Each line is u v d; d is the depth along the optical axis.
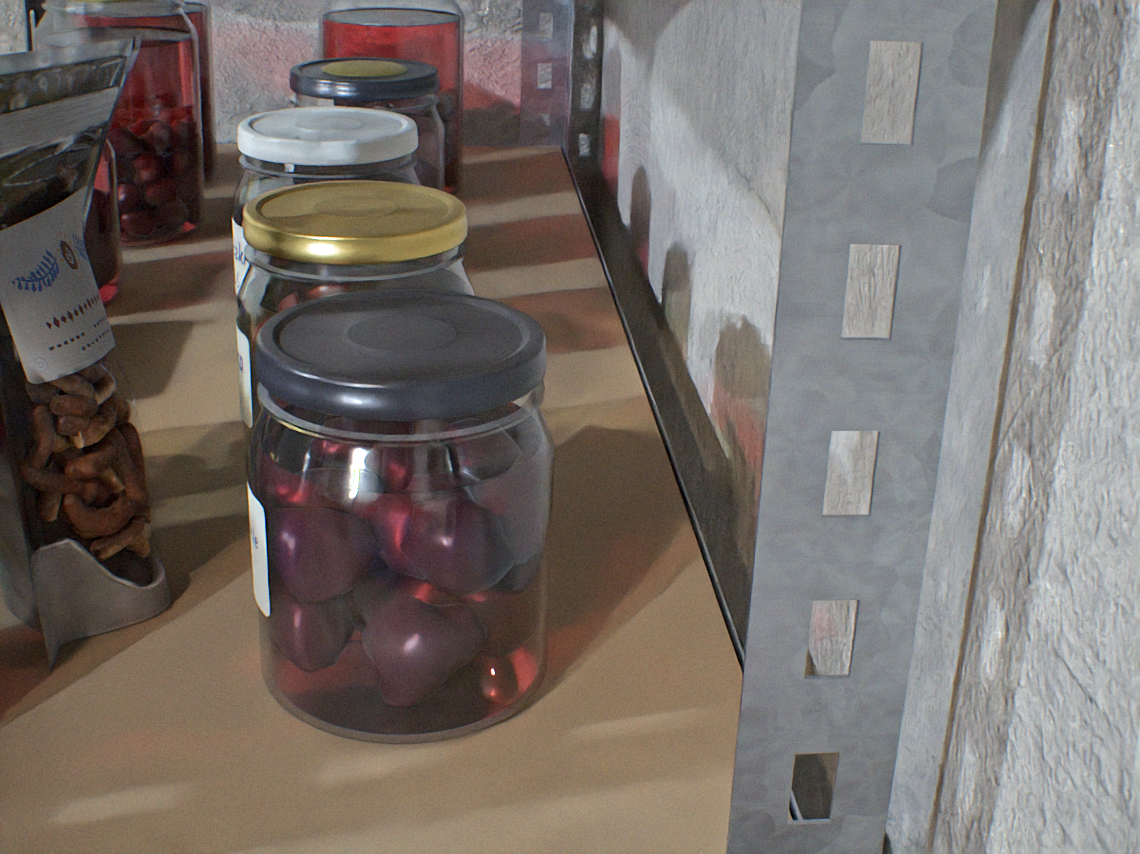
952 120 0.277
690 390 0.772
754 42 0.613
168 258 0.869
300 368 0.400
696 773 0.428
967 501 0.368
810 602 0.314
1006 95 0.340
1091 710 0.295
